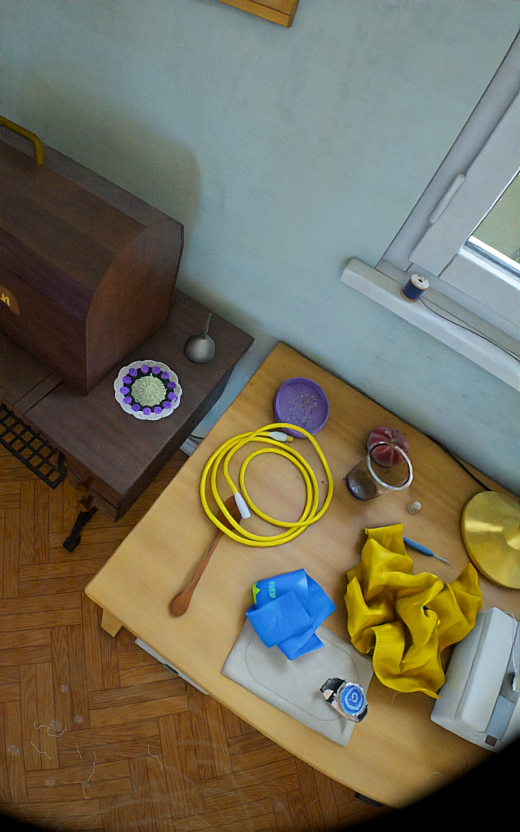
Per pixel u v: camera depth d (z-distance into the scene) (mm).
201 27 652
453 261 658
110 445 710
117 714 1047
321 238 756
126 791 936
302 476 760
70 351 684
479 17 451
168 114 783
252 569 651
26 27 840
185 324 898
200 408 891
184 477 721
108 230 587
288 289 864
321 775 1017
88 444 704
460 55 488
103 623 1043
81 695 1059
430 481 799
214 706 1096
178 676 1129
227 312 1004
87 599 1209
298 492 741
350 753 514
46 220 598
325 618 605
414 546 706
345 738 524
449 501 779
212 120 741
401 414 883
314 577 658
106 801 912
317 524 712
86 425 724
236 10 607
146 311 771
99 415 739
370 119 598
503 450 784
